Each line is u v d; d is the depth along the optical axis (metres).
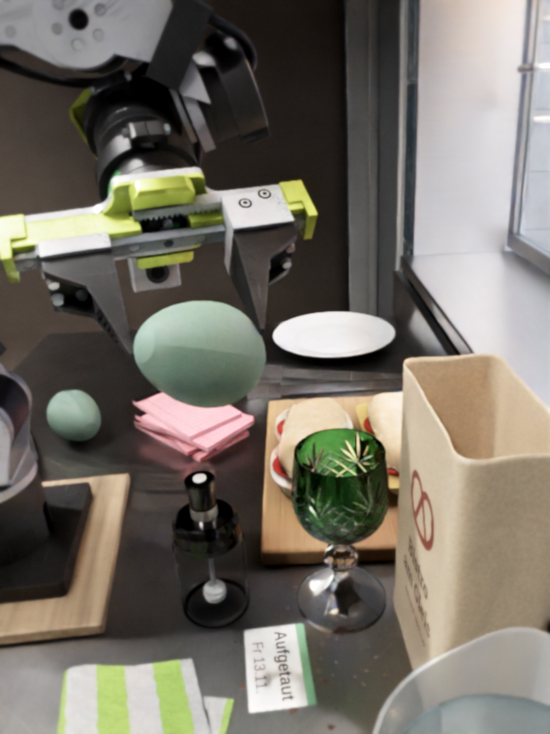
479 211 0.945
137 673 0.412
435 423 0.320
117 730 0.365
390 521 0.533
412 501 0.386
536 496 0.289
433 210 0.945
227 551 0.431
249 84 0.377
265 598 0.482
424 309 0.839
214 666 0.425
